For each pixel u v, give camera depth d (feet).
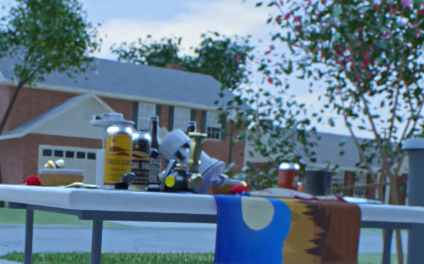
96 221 4.810
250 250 5.121
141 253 41.535
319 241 5.408
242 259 5.087
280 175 6.978
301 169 21.980
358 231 5.585
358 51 22.588
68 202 4.480
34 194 5.078
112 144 4.982
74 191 4.463
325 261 5.488
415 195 8.559
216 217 5.156
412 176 8.582
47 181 5.505
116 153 4.977
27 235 6.177
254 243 5.131
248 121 21.460
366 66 22.343
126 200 4.627
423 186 8.445
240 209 5.015
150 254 39.678
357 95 21.136
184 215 5.026
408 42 16.906
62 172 5.494
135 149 5.458
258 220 5.109
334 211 5.446
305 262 5.363
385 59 23.435
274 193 5.960
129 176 4.777
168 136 6.070
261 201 5.125
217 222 4.934
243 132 22.126
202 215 5.097
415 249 8.619
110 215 4.756
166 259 35.360
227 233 4.983
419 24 16.437
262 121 21.998
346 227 5.516
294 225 5.268
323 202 5.446
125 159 4.992
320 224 5.382
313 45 20.637
